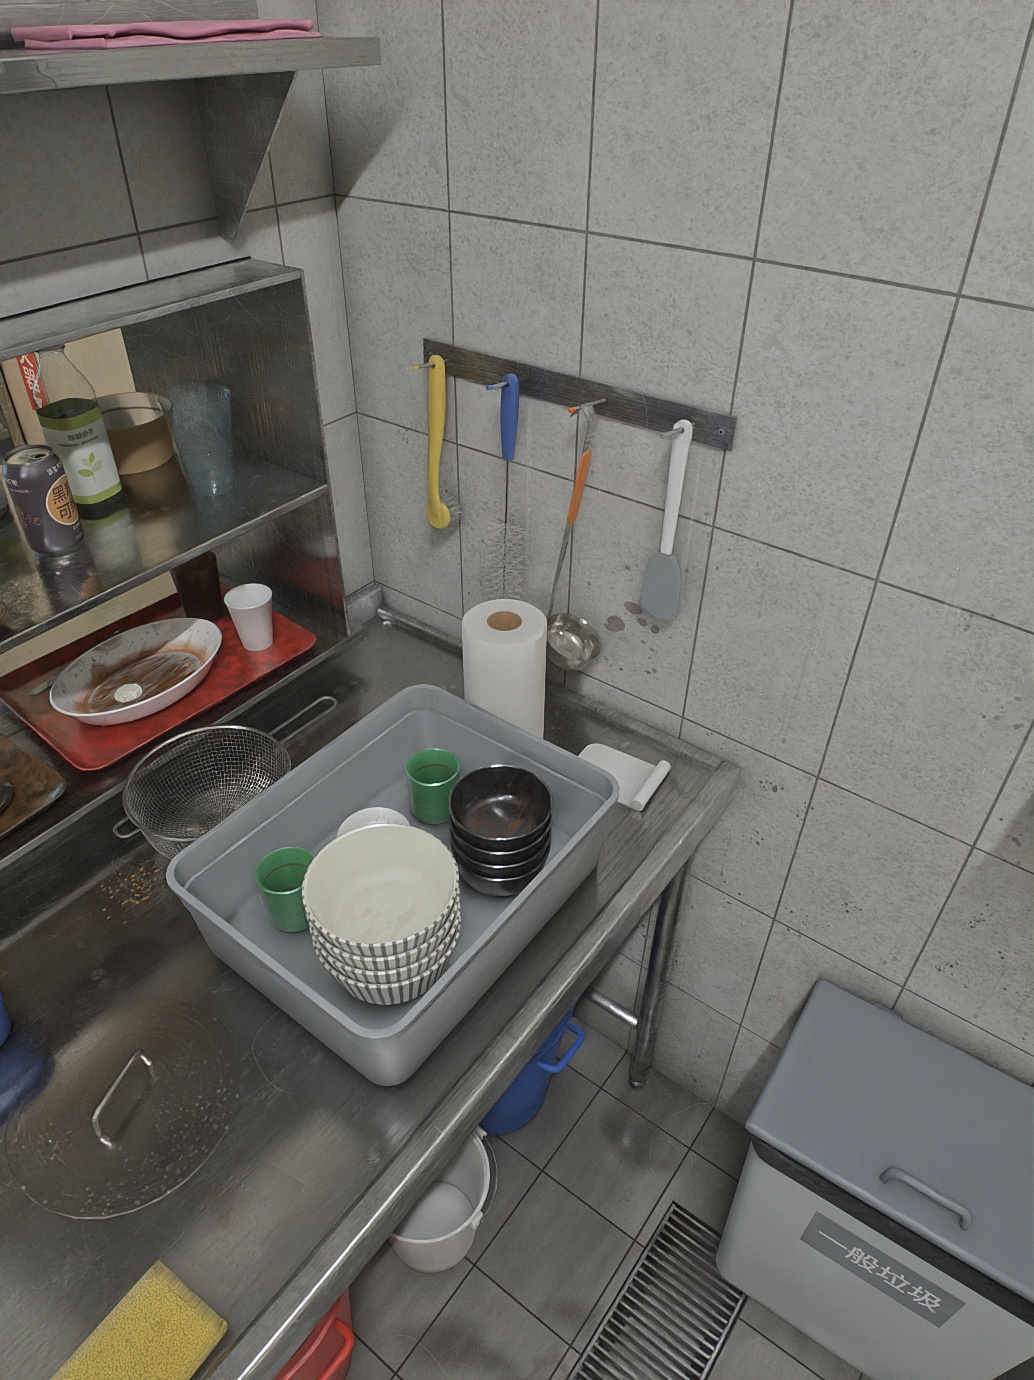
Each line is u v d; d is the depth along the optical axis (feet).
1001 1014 3.786
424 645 4.786
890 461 2.912
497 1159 5.335
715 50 2.602
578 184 3.086
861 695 3.431
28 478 3.218
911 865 3.689
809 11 2.405
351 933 2.956
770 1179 3.883
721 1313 4.732
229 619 4.595
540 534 4.043
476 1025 3.028
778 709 3.713
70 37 2.323
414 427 4.191
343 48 2.797
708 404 3.212
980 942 3.665
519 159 3.173
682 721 4.086
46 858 3.592
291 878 3.378
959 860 3.529
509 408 3.602
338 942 2.710
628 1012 5.366
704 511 3.451
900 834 3.645
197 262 3.389
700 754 4.049
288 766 3.638
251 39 2.660
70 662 4.295
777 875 4.207
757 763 3.933
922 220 2.503
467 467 4.112
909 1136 3.645
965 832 3.446
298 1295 2.335
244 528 3.676
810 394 2.964
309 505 4.134
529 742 3.580
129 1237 2.480
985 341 2.561
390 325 3.959
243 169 3.165
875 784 3.598
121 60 2.278
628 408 3.404
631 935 5.196
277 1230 2.505
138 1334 2.233
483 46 3.034
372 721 3.670
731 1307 4.735
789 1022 4.705
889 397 2.811
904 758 3.452
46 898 3.432
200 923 3.068
